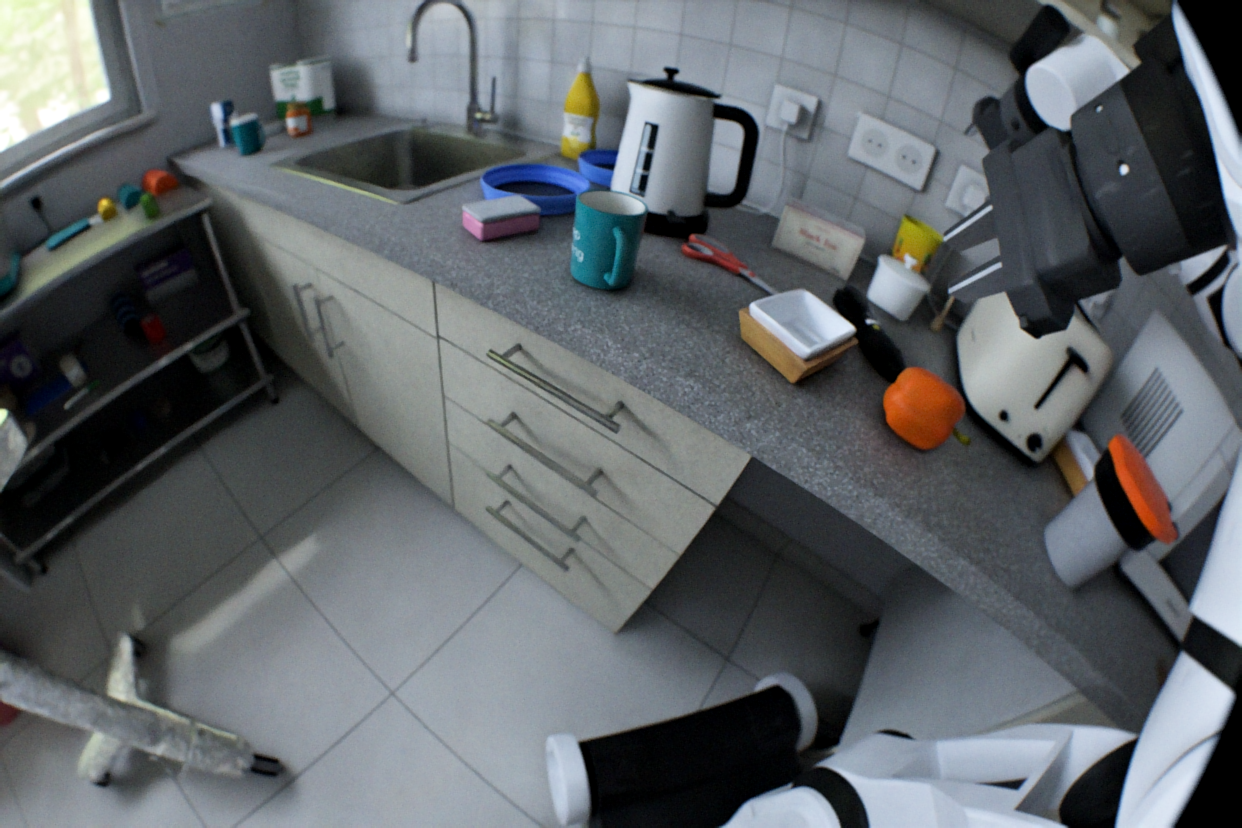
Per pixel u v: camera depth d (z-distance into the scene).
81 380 1.062
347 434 1.497
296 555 1.187
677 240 0.615
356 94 1.318
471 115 0.992
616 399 0.536
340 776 0.796
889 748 0.293
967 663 0.436
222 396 1.428
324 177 0.814
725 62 0.616
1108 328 0.281
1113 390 0.262
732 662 0.960
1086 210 0.073
